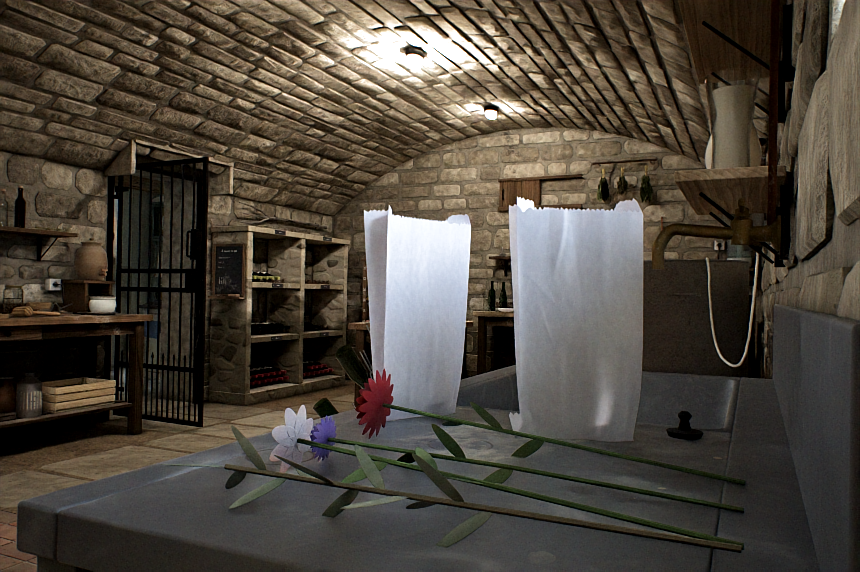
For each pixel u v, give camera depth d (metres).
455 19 4.248
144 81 4.663
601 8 3.318
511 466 0.624
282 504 0.551
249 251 6.188
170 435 4.859
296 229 7.559
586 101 5.704
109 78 4.490
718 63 1.734
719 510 0.564
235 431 0.560
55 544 0.528
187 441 4.673
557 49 4.391
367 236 0.913
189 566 0.469
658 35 3.256
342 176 7.438
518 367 0.830
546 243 0.795
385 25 4.524
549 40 4.232
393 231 0.886
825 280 0.651
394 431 0.849
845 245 0.652
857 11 0.488
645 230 6.699
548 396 0.811
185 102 5.059
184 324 6.332
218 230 6.294
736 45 1.427
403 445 0.772
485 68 5.280
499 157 7.354
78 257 4.877
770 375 2.699
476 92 5.988
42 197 4.838
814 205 0.786
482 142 7.420
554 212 0.791
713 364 2.331
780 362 1.084
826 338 0.413
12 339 4.051
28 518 0.540
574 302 0.800
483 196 7.425
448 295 0.955
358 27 4.530
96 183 5.232
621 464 0.704
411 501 0.566
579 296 0.800
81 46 4.118
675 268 2.365
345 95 5.757
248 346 6.194
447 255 0.942
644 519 0.500
